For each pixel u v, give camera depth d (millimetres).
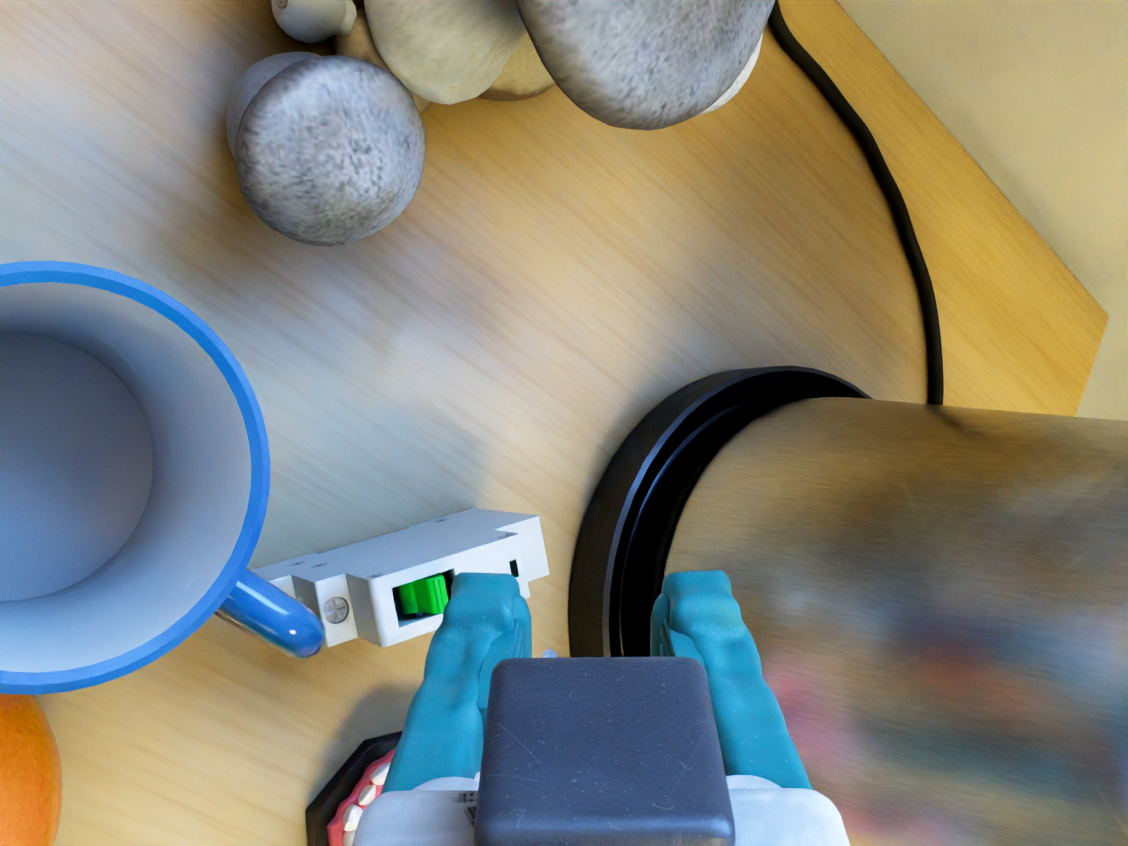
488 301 358
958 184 491
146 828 295
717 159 414
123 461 289
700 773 134
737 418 376
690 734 140
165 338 226
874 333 458
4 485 274
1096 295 570
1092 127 470
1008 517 265
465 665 218
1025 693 247
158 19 304
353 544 324
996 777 255
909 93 475
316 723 322
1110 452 261
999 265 505
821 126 444
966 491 279
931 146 481
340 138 257
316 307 326
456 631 226
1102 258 542
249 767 311
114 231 296
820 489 315
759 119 426
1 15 282
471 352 354
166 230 303
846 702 287
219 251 311
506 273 362
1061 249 550
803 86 440
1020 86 468
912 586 275
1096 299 573
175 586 230
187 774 302
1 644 218
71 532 282
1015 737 249
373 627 273
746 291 419
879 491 299
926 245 478
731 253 416
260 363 316
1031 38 443
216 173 311
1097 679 234
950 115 503
